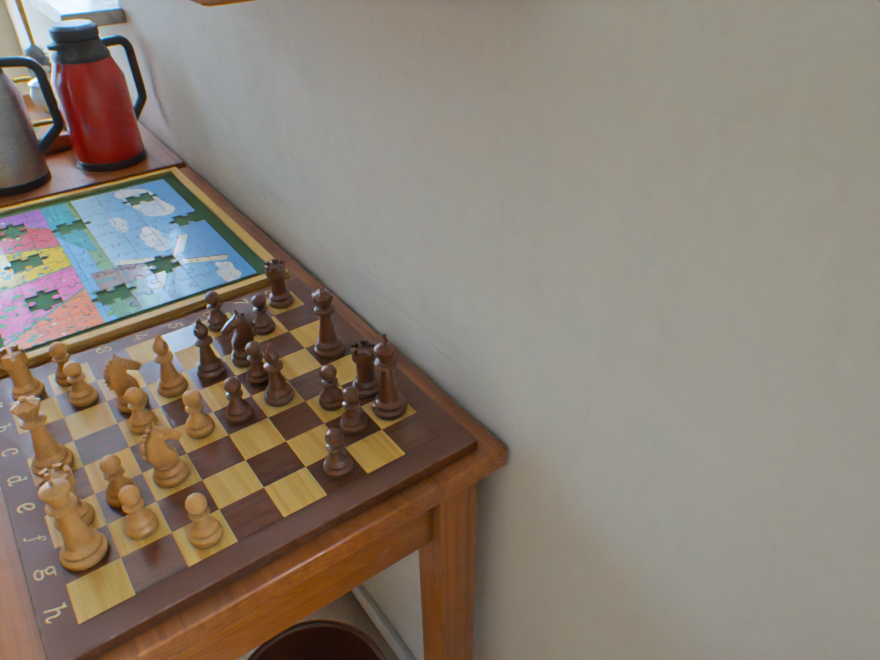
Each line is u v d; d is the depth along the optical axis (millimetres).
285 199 935
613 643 642
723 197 380
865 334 342
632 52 395
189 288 893
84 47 1148
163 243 996
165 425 673
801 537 419
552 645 748
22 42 2680
